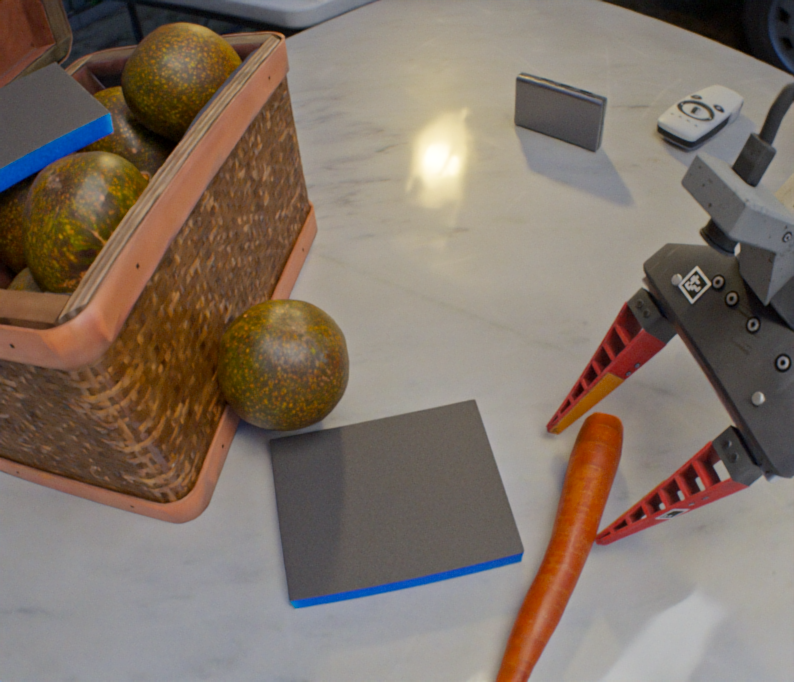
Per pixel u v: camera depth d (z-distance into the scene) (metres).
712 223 0.219
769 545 0.307
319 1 0.868
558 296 0.440
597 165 0.541
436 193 0.523
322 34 0.772
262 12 0.897
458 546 0.314
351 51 0.726
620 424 0.342
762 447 0.238
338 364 0.329
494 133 0.580
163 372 0.295
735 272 0.269
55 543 0.335
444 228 0.493
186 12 1.106
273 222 0.413
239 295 0.375
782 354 0.240
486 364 0.406
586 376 0.345
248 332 0.317
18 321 0.227
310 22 0.876
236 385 0.319
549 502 0.341
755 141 0.201
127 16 3.126
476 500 0.331
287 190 0.431
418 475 0.343
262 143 0.378
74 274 0.267
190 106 0.341
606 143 0.565
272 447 0.359
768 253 0.224
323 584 0.305
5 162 0.272
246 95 0.337
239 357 0.315
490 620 0.300
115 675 0.283
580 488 0.318
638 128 0.583
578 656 0.283
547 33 0.744
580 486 0.319
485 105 0.617
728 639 0.276
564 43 0.722
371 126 0.600
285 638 0.299
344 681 0.283
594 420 0.343
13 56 0.371
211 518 0.346
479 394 0.391
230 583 0.320
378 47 0.728
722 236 0.217
